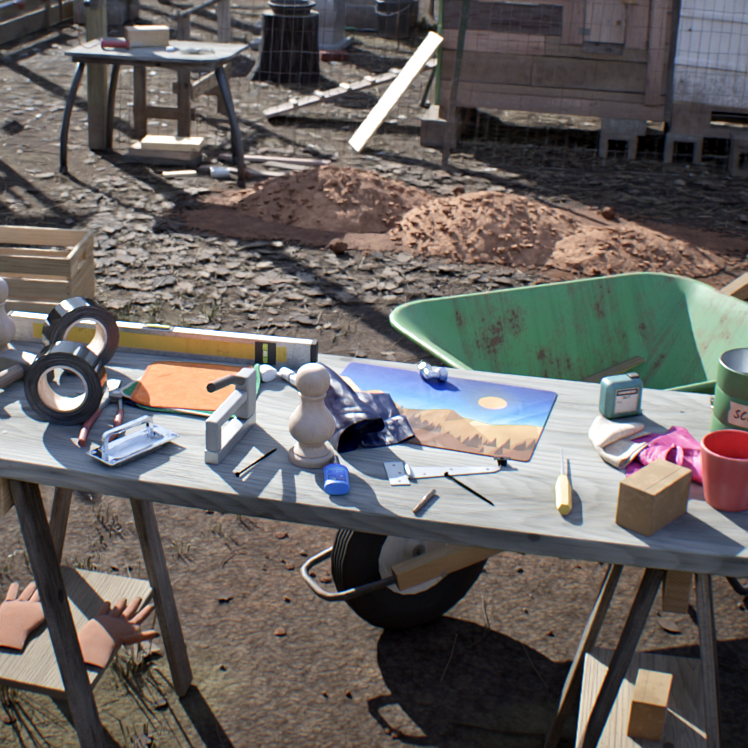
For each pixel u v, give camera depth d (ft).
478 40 23.659
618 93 23.289
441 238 18.572
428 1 41.848
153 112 24.395
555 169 22.788
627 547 6.327
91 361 7.423
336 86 28.952
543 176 22.288
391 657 9.593
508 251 18.210
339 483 6.764
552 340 11.058
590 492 6.828
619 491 6.466
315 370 6.991
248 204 20.202
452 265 17.783
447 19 23.708
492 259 18.115
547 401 7.879
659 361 11.260
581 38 23.140
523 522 6.535
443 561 9.459
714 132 23.093
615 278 11.433
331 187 19.906
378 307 16.437
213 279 17.203
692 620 10.014
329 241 18.826
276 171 22.384
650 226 19.705
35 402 7.461
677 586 6.424
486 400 7.888
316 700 9.097
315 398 7.008
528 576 10.648
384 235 19.116
